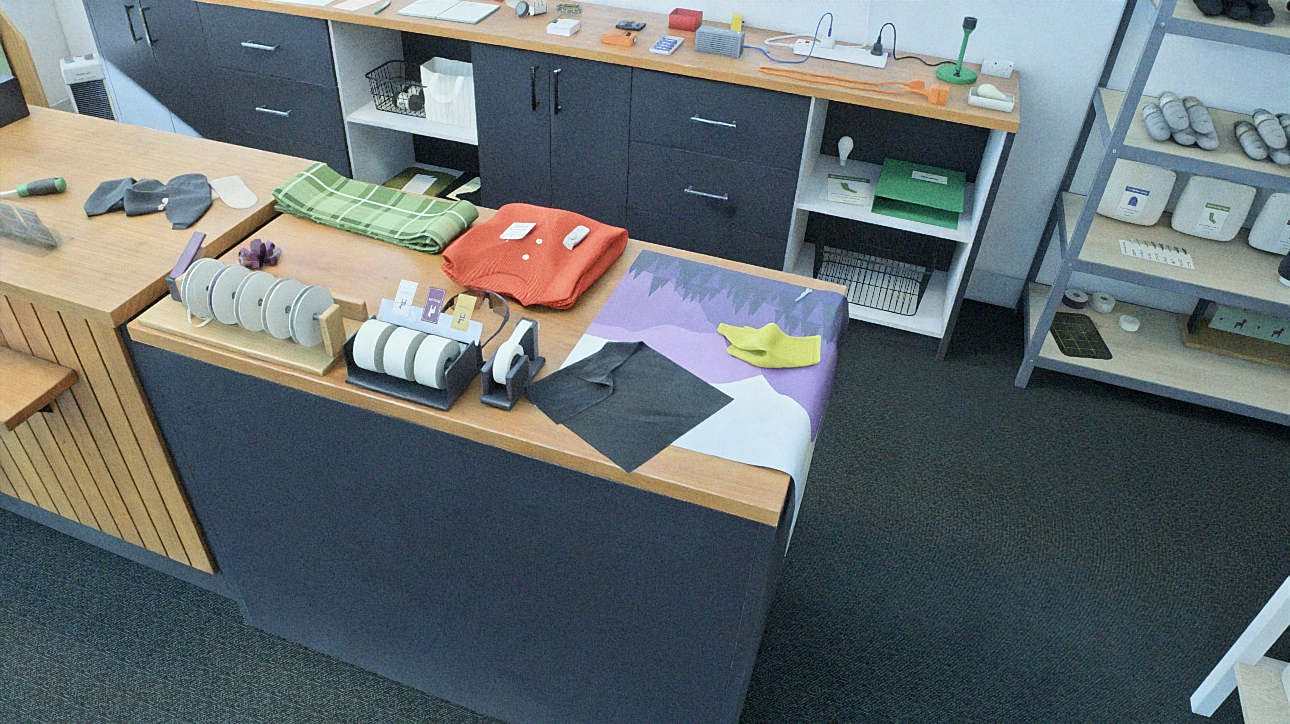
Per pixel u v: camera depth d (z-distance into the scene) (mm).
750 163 2858
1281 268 2562
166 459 1813
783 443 1349
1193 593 2279
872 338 3142
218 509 1795
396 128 3275
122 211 1803
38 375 1706
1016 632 2164
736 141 2828
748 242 3033
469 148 3745
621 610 1518
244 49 3262
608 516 1379
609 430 1363
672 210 3060
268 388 1485
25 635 2012
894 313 3097
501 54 2923
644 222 3127
